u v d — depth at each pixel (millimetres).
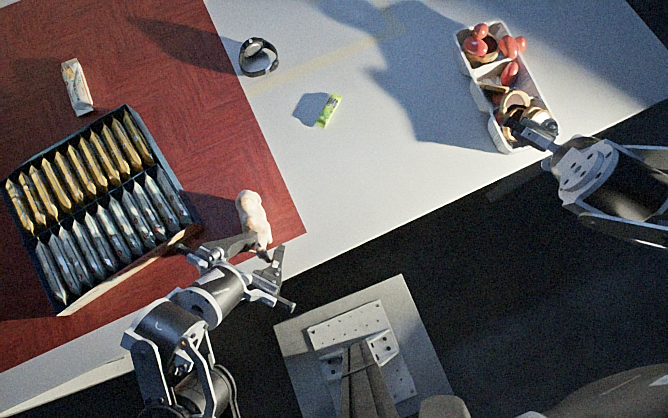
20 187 601
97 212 548
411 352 831
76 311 545
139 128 596
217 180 595
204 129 622
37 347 532
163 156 607
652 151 270
